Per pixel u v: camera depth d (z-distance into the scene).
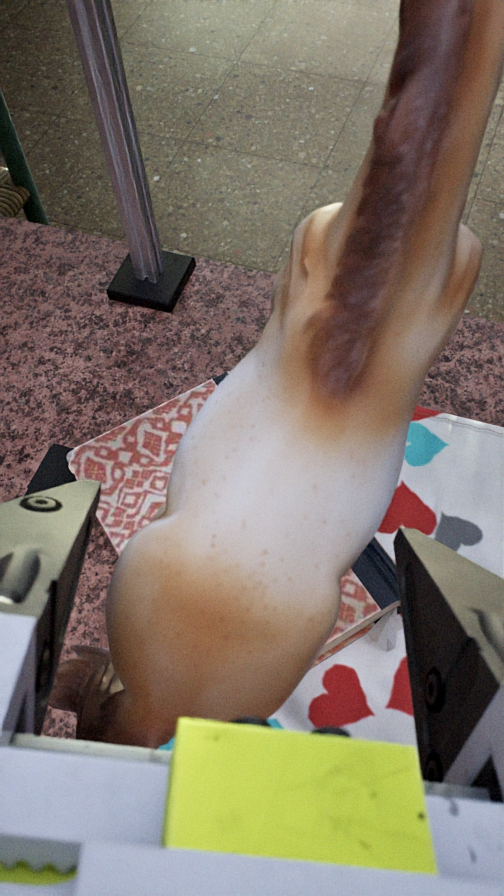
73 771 0.088
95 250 0.684
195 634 0.153
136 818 0.085
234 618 0.151
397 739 0.447
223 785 0.080
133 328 0.632
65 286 0.662
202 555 0.151
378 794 0.082
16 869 0.088
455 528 0.518
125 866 0.071
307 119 2.097
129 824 0.085
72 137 2.106
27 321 0.642
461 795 0.114
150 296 0.634
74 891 0.069
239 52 2.290
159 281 0.643
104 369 0.610
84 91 2.221
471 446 0.553
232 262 1.812
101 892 0.069
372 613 0.453
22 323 0.641
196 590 0.151
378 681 0.466
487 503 0.527
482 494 0.531
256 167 1.997
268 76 2.216
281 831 0.077
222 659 0.154
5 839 0.082
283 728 0.454
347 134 2.053
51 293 0.658
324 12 2.387
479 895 0.076
